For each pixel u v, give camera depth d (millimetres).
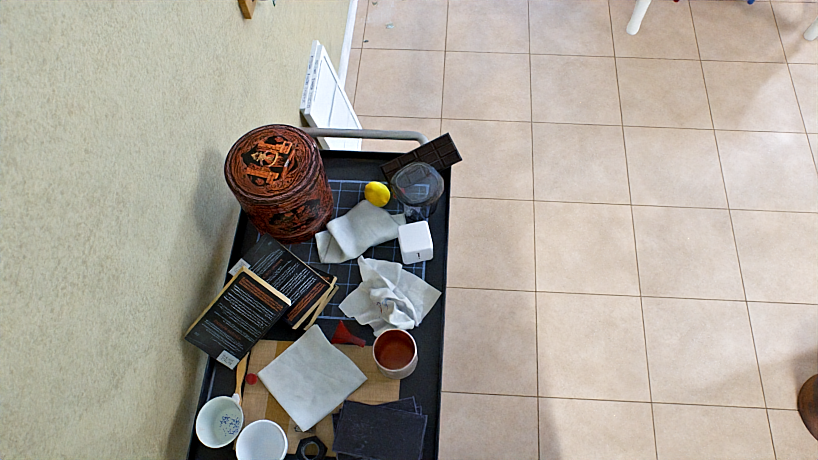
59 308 741
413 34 2630
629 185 2265
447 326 2033
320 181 1136
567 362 1969
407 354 1128
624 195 2246
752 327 2008
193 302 1138
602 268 2116
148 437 982
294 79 1778
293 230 1181
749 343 1983
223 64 1230
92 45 783
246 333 1089
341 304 1176
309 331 1138
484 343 2004
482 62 2550
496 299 2073
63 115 732
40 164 695
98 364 830
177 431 1090
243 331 1088
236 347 1096
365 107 2455
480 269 2124
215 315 1073
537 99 2456
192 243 1122
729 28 2612
